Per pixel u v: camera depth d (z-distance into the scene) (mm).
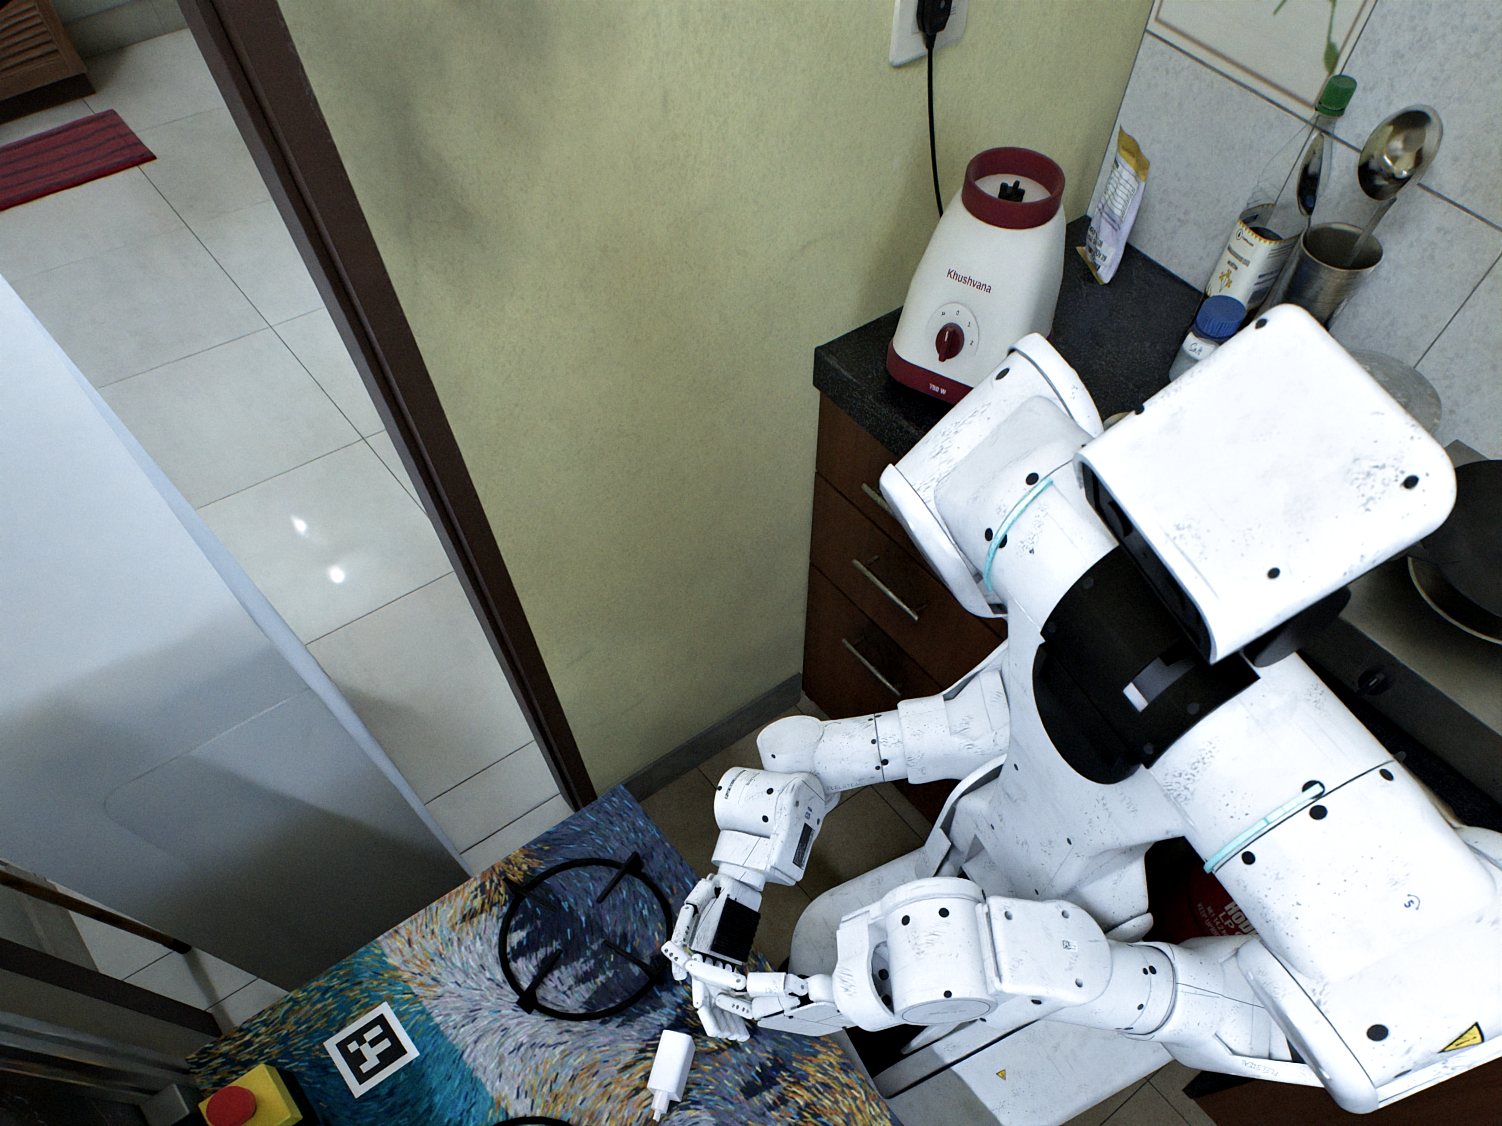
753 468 1220
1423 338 1029
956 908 550
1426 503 292
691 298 945
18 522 863
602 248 841
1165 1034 615
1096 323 1162
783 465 1256
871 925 597
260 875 1090
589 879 910
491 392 878
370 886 1263
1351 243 1020
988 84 991
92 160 2588
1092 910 679
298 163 651
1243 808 396
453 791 1753
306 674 1046
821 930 1250
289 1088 780
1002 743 761
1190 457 325
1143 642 417
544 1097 813
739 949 806
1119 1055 1189
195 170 2602
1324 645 883
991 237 932
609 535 1139
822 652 1657
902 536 1223
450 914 887
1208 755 404
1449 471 288
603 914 894
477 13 652
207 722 875
